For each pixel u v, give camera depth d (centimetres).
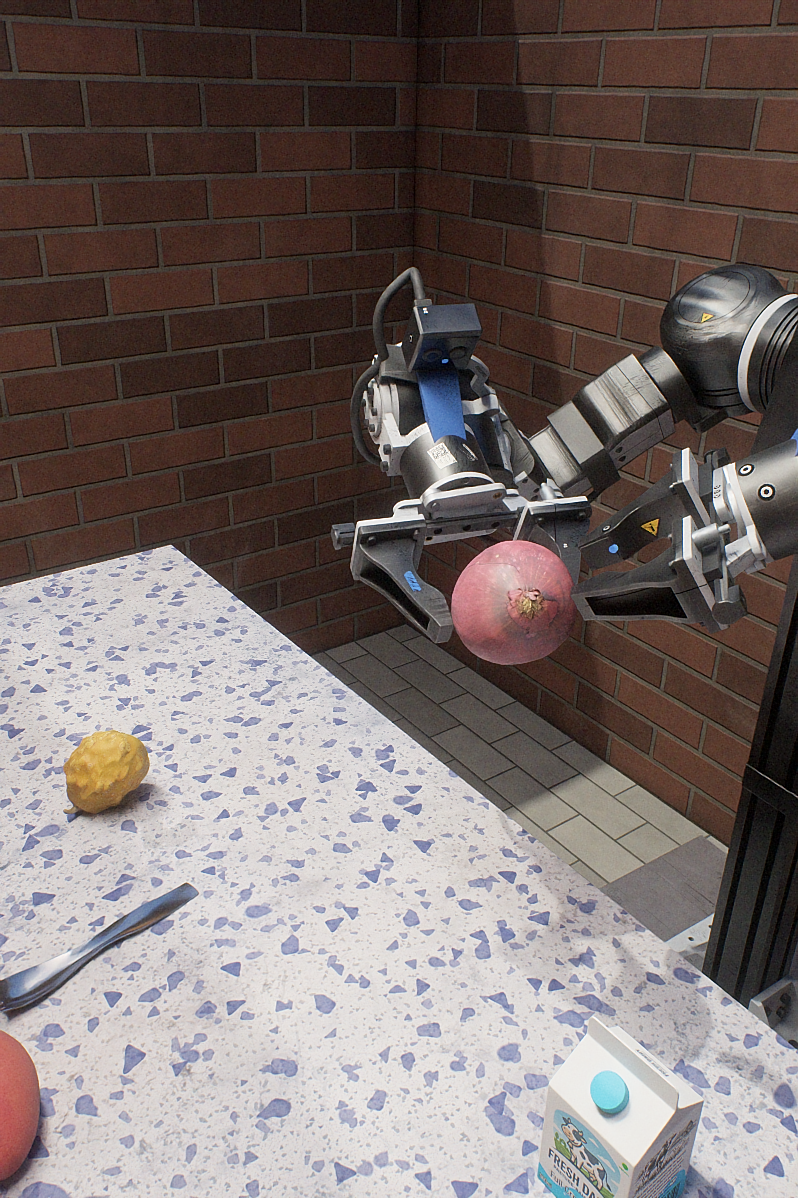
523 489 81.9
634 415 84.0
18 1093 57.0
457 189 215.8
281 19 194.7
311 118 206.1
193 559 230.6
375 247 226.9
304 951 72.5
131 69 182.2
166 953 72.1
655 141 171.3
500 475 75.1
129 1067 63.8
